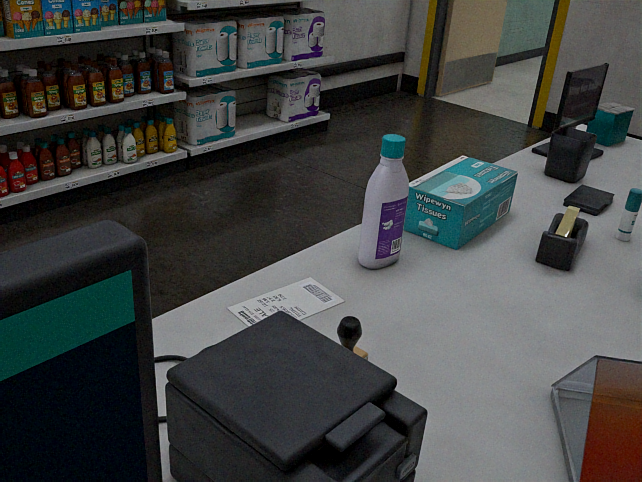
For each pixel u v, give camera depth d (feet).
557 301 3.237
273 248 9.816
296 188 11.893
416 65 18.125
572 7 14.864
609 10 14.355
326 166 12.978
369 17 16.526
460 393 2.568
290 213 10.939
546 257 3.540
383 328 2.925
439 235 3.676
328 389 1.871
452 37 17.735
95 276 1.094
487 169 4.028
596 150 5.300
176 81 11.775
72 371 1.128
